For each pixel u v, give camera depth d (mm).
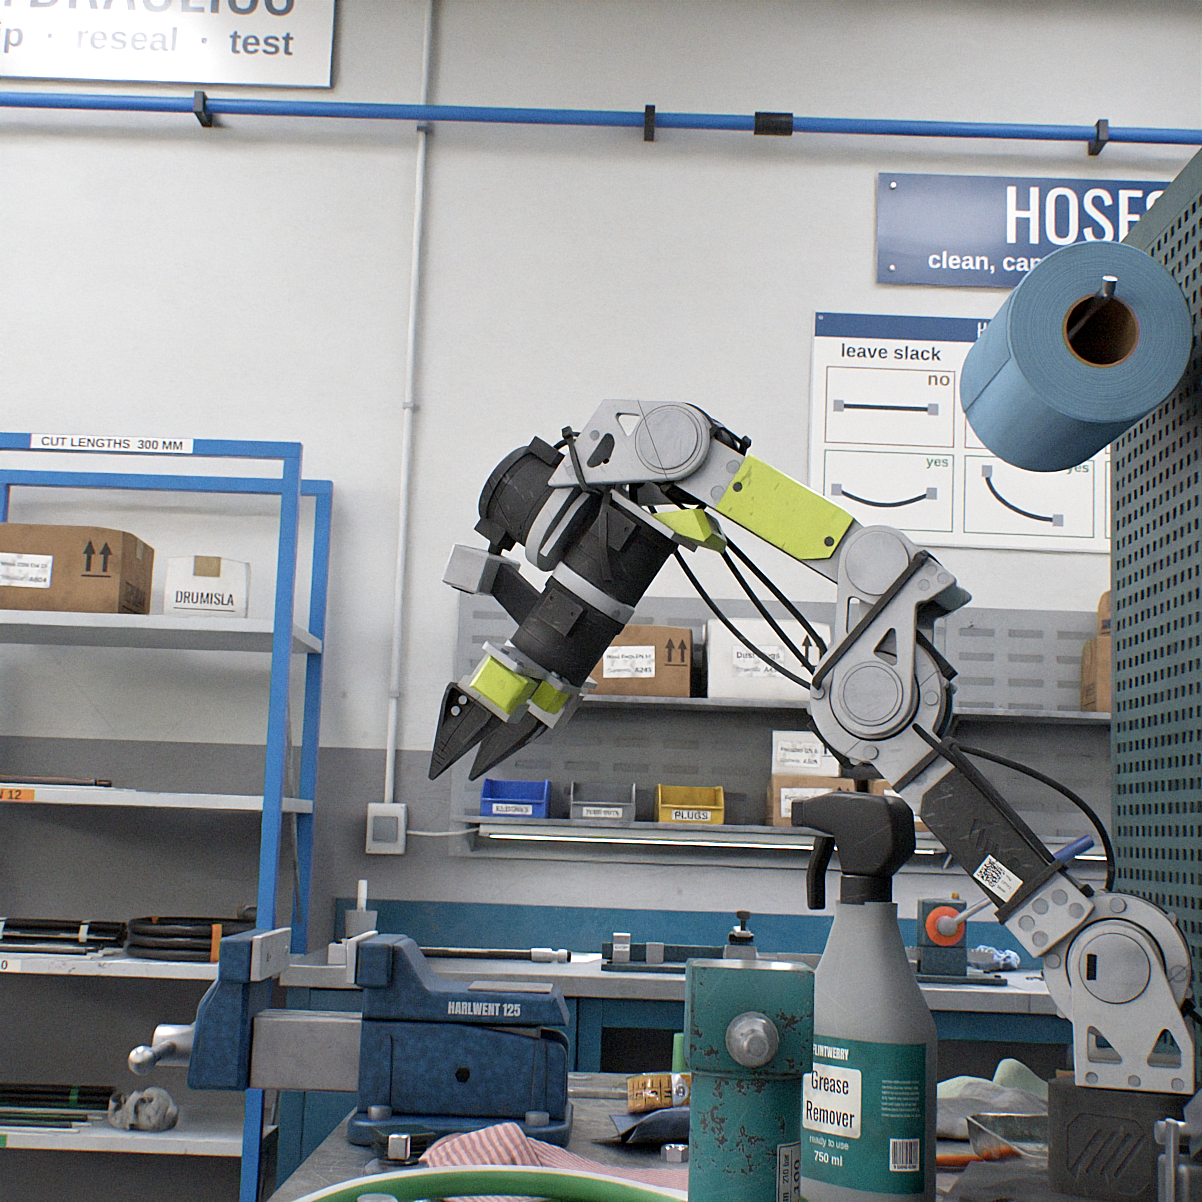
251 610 3672
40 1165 3525
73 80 3823
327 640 3663
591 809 3422
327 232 3780
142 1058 1322
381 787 3622
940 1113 1477
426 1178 1010
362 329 3751
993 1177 1048
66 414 3730
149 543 3692
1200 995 1511
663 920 3561
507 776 3607
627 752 3612
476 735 1079
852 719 1018
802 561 1052
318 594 3615
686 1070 1714
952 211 3766
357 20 3844
